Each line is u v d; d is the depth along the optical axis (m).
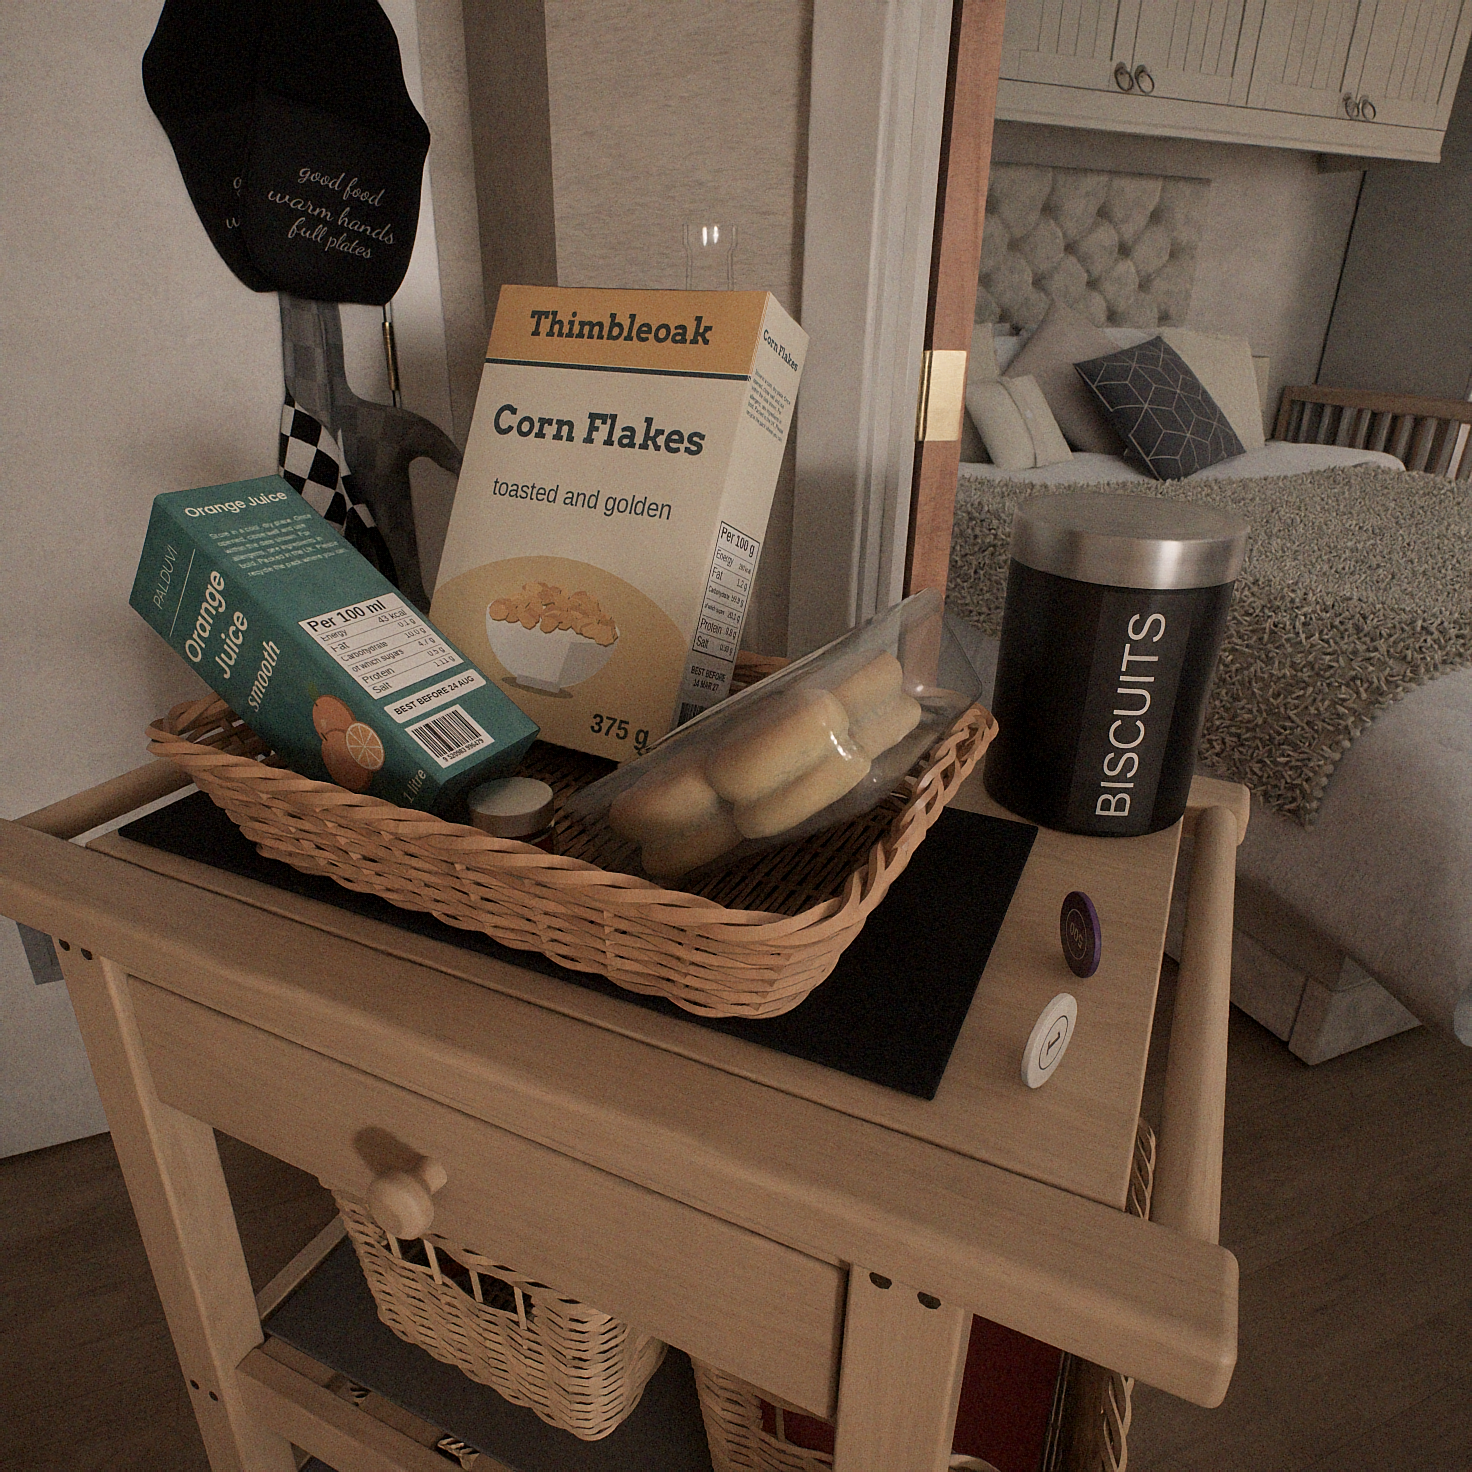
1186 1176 0.364
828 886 0.506
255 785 0.463
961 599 2.084
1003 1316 0.333
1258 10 2.724
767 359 0.567
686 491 0.566
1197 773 1.596
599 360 0.599
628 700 0.572
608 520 0.587
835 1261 0.383
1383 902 1.301
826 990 0.444
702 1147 0.371
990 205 3.022
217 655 0.507
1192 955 0.490
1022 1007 0.447
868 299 0.774
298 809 0.473
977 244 0.858
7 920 1.287
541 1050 0.415
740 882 0.523
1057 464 2.714
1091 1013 0.444
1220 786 0.652
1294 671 1.461
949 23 0.782
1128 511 0.572
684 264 0.852
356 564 0.529
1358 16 2.854
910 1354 0.374
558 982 0.456
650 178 0.840
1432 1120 1.535
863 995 0.441
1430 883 1.244
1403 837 1.287
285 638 0.479
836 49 0.725
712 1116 0.384
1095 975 0.469
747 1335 0.421
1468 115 3.254
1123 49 2.612
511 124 0.990
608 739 0.576
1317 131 2.949
